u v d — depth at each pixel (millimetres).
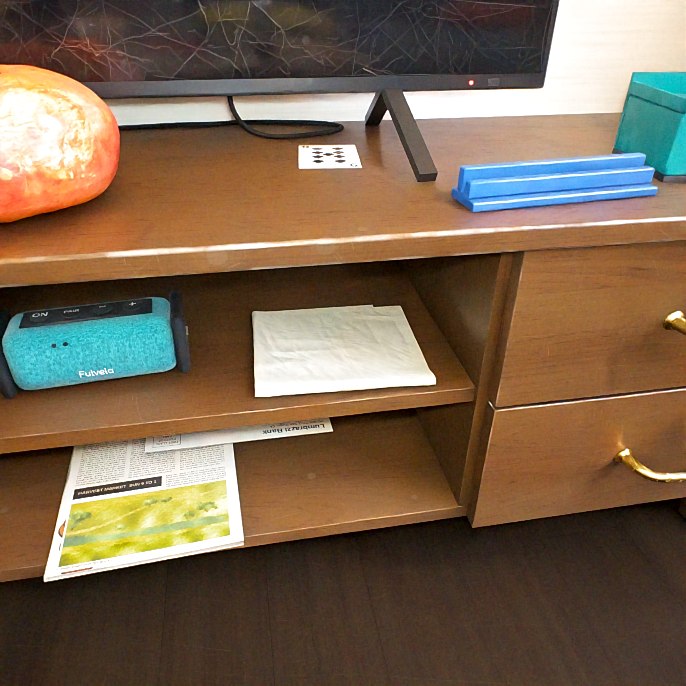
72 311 558
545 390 565
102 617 707
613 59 813
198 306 716
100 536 624
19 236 428
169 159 602
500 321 535
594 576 761
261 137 683
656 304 531
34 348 535
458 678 650
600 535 816
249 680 646
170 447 735
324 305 720
